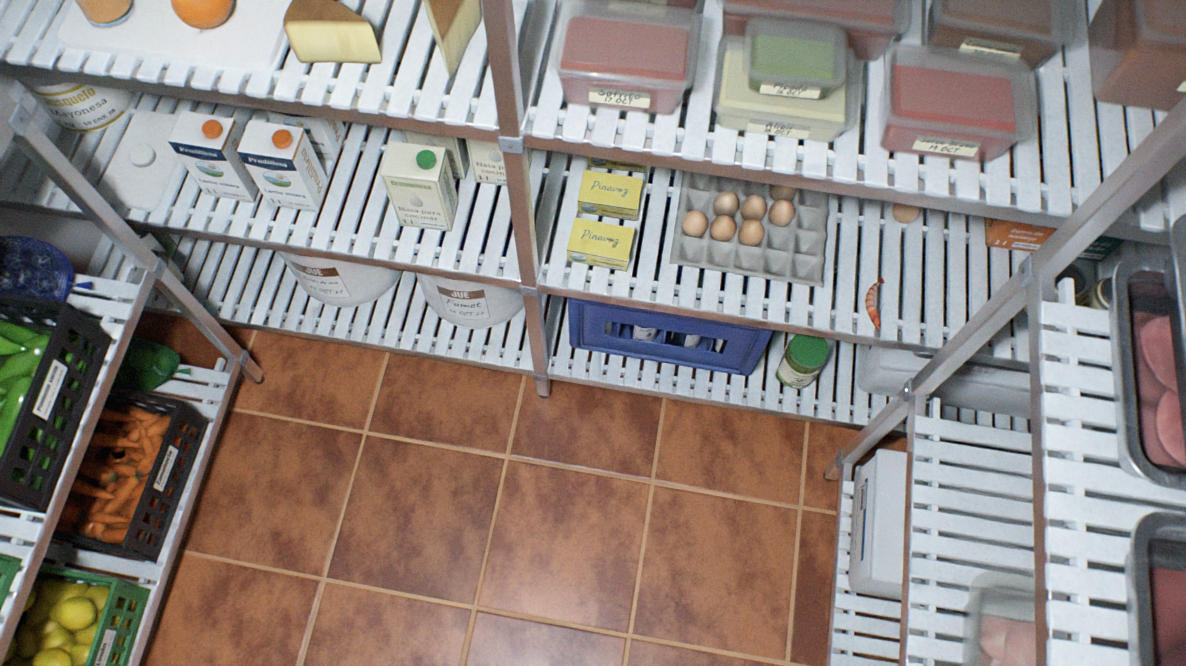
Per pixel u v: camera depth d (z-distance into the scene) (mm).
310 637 1835
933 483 1364
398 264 1527
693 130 1105
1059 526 911
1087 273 1510
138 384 1836
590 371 1894
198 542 1912
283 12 1161
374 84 1132
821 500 1955
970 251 1529
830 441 2010
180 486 1768
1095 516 911
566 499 1954
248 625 1842
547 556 1904
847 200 1567
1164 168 827
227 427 2017
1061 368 978
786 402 1867
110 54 1154
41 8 1185
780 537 1922
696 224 1475
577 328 1805
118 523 1711
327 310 1949
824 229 1510
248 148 1409
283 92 1127
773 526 1932
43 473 1320
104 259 2002
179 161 1593
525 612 1857
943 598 1292
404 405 2040
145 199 1549
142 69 1142
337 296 1898
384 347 1924
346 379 2065
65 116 1571
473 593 1872
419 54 1152
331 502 1949
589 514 1941
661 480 1972
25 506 1289
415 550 1908
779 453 1998
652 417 2031
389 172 1391
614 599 1868
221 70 1146
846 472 1811
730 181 1559
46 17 1179
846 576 1723
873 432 1629
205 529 1923
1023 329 1467
